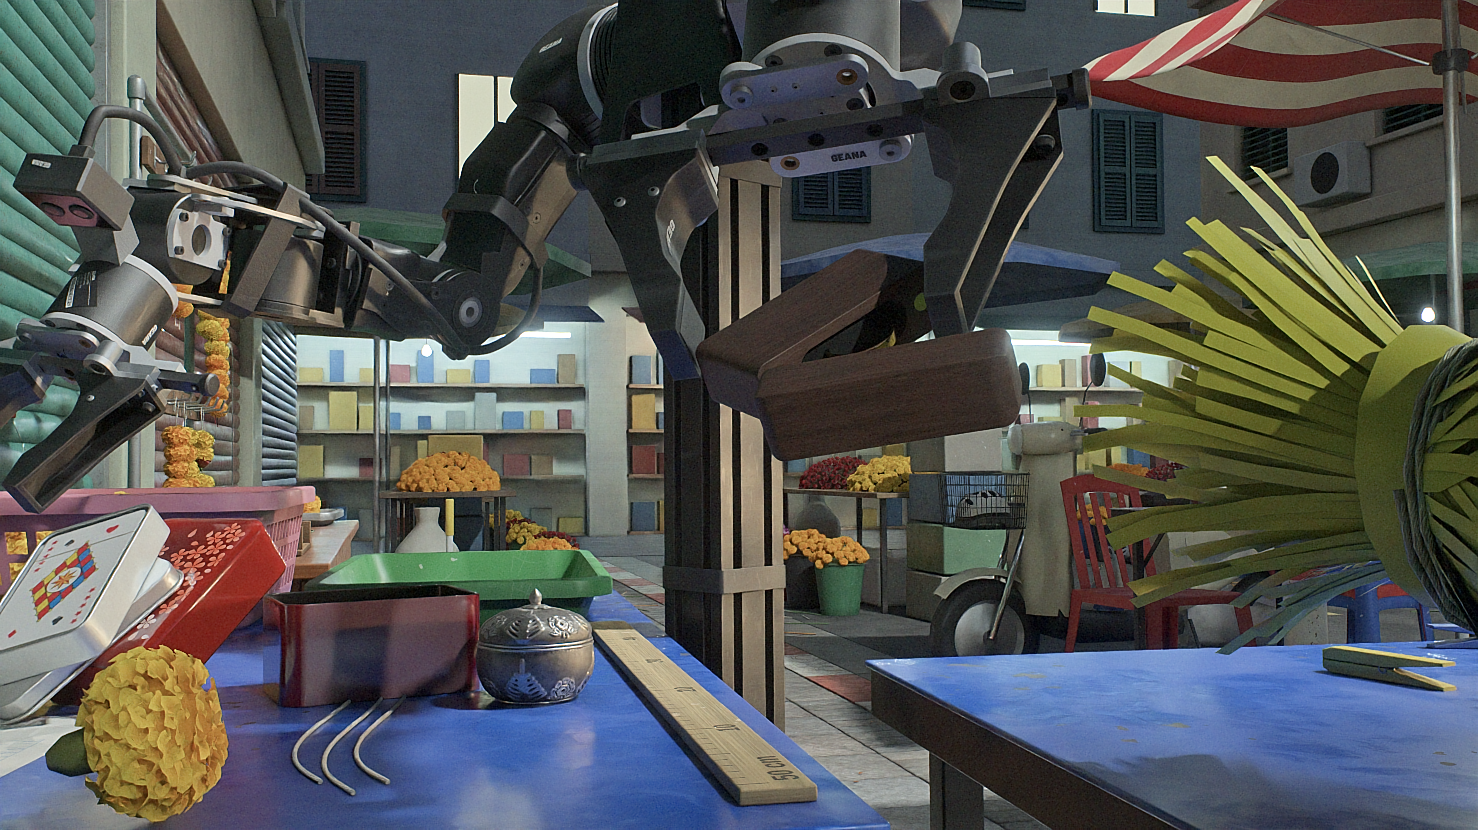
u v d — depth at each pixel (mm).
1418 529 402
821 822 433
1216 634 5125
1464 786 479
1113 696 661
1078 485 4749
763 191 949
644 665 734
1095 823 499
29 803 472
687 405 929
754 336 407
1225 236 509
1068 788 521
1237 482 482
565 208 1041
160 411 747
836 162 469
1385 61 4819
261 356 7792
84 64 3740
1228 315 492
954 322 389
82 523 694
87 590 637
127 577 648
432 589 754
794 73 437
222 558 681
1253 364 473
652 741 562
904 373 357
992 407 357
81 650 615
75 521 924
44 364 759
